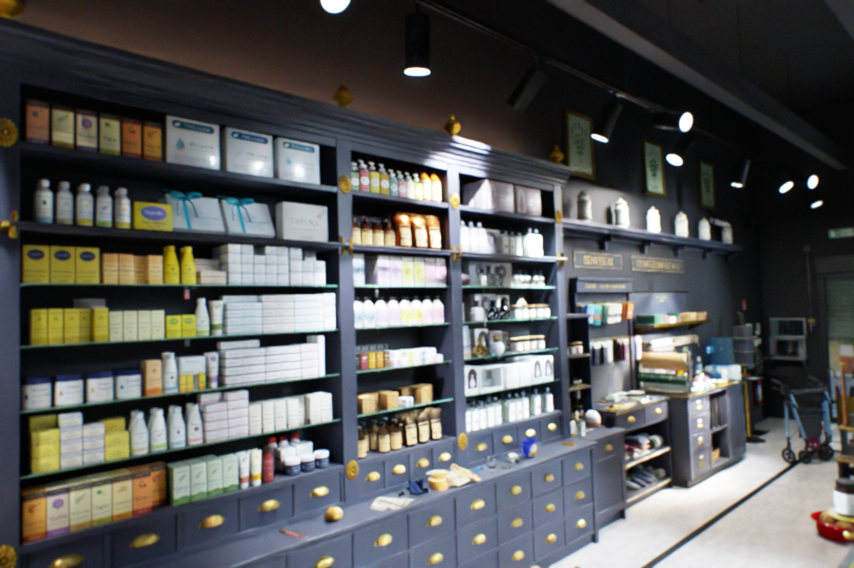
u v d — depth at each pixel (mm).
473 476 3421
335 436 3130
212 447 2895
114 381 2479
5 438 2079
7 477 2077
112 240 2523
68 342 2264
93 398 2323
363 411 3240
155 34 2853
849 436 7354
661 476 5515
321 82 3509
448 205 3724
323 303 3074
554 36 5285
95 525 2284
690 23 5727
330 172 3187
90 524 2272
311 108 2953
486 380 4101
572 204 5335
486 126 4552
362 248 3230
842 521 4379
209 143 2690
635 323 5994
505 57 4768
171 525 2464
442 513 3254
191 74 2519
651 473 5597
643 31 3890
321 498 2972
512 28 4856
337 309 3123
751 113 5512
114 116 2415
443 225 3759
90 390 2326
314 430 3299
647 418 5264
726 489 5439
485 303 4168
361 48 3736
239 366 2736
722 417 6157
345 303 3124
